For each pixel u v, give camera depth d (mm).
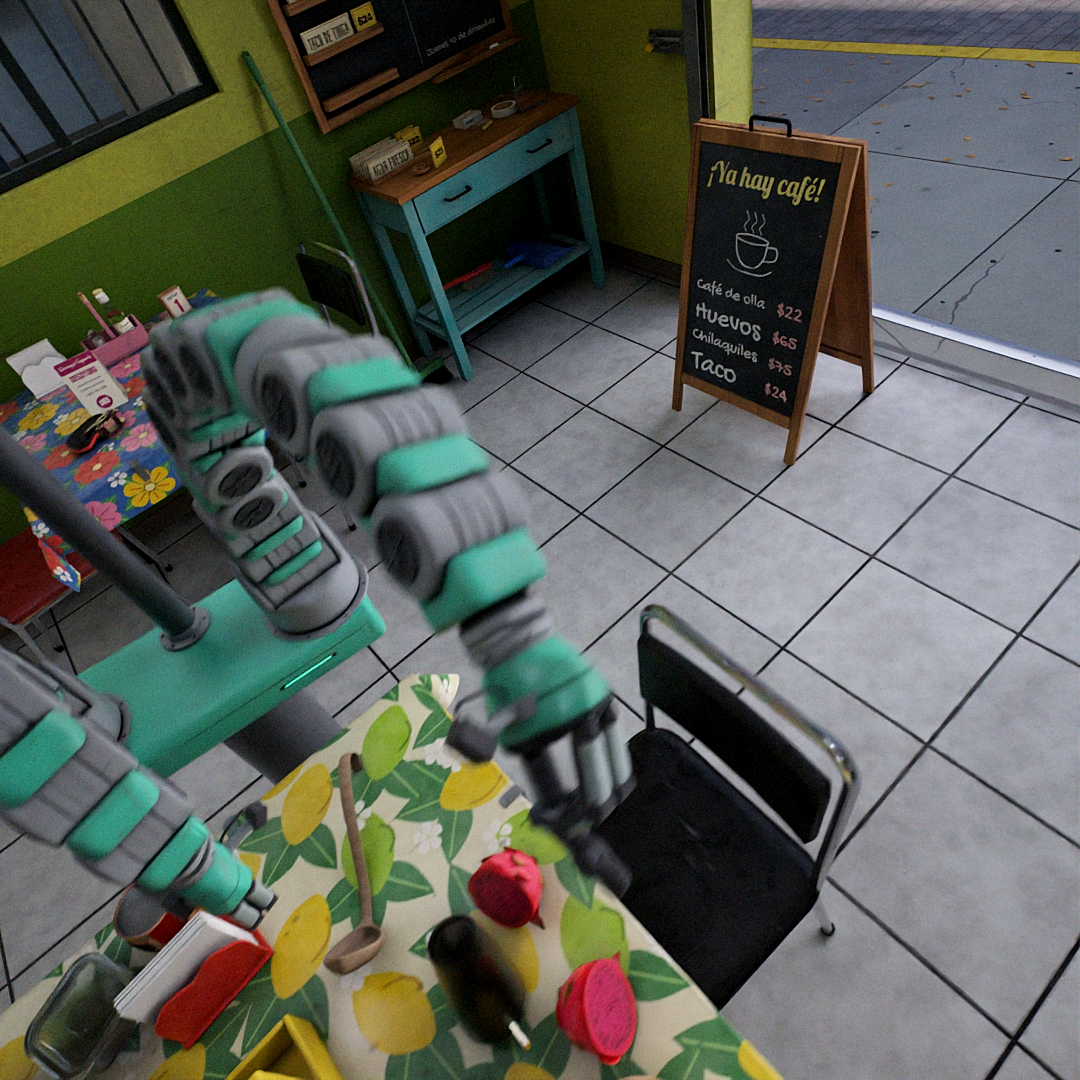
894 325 2627
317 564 1106
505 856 885
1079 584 1808
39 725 586
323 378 474
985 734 1627
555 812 462
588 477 2481
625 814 1246
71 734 598
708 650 988
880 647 1824
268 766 1331
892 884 1479
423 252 2608
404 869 976
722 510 2243
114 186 2228
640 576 2151
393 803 1043
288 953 939
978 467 2119
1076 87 3454
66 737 595
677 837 1201
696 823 1208
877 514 2094
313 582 1110
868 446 2274
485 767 1046
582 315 3160
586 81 2842
